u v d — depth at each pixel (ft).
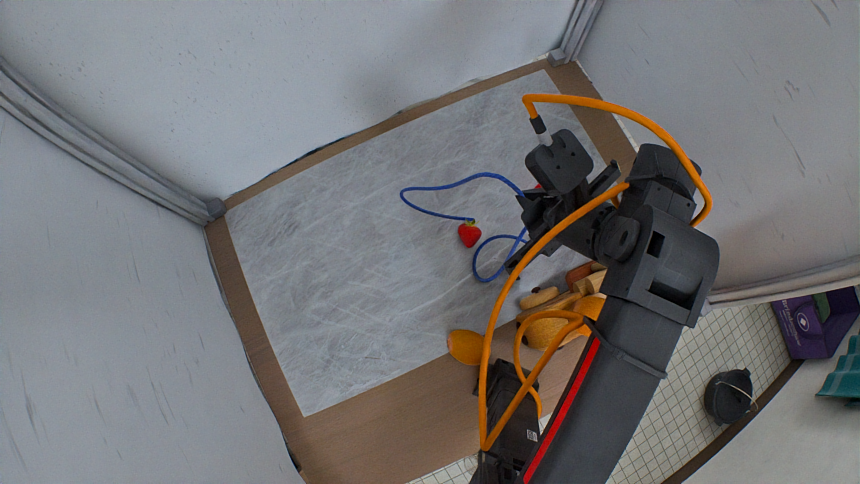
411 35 1.951
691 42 1.685
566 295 2.015
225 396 1.803
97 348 1.040
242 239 2.404
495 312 1.277
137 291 1.464
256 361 2.254
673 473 4.788
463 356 2.131
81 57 0.964
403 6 1.719
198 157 1.941
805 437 3.283
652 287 0.850
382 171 2.508
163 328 1.529
